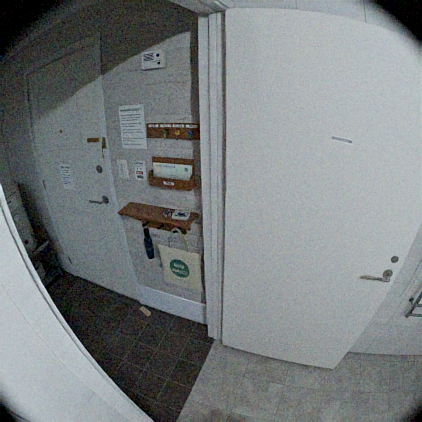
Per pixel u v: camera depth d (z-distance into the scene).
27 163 1.748
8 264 0.224
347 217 0.939
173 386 1.487
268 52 0.719
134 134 1.260
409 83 0.555
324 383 1.434
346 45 0.591
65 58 1.103
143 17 0.870
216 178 1.115
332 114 0.759
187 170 1.262
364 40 0.548
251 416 1.285
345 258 1.036
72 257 2.214
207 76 0.885
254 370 1.595
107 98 1.190
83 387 0.384
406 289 1.173
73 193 1.703
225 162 1.071
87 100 1.236
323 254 1.072
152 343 1.789
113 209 1.630
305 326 1.360
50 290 2.166
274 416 1.268
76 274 2.367
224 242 1.306
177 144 1.220
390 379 1.311
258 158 0.962
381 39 0.512
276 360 1.653
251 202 1.077
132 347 1.743
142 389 1.446
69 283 2.275
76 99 1.251
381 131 0.708
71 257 2.223
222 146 1.036
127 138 1.287
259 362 1.650
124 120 1.231
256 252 1.207
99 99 1.192
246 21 0.670
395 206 0.822
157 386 1.478
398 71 0.552
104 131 1.299
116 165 1.418
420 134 0.633
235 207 1.120
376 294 1.061
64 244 2.146
